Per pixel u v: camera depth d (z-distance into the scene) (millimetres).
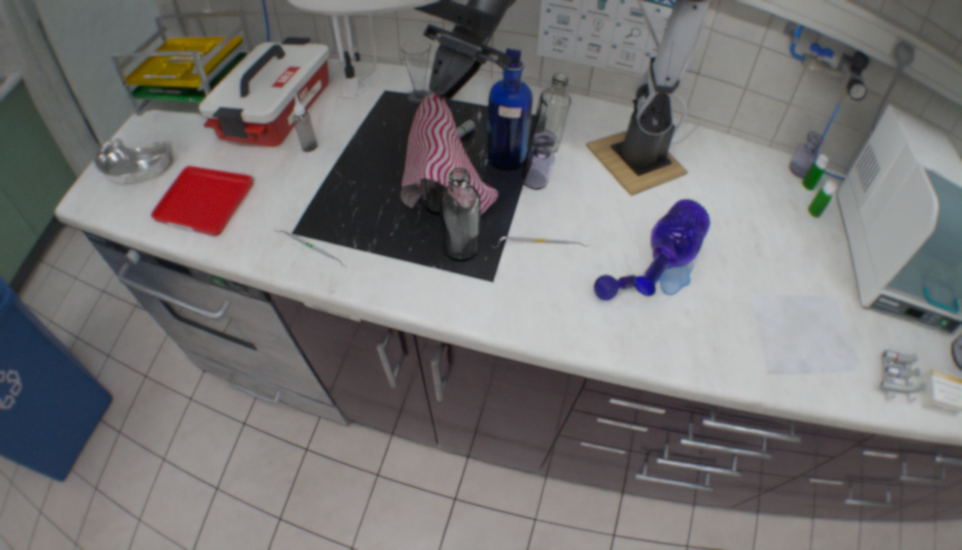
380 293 756
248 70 888
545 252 803
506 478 1453
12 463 1300
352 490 1417
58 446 1255
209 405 1547
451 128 736
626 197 875
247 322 1019
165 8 1065
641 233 829
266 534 1315
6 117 1437
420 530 1356
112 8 1692
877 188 728
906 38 606
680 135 984
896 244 646
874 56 670
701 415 798
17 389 1047
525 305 747
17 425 1057
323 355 1043
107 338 1668
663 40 725
